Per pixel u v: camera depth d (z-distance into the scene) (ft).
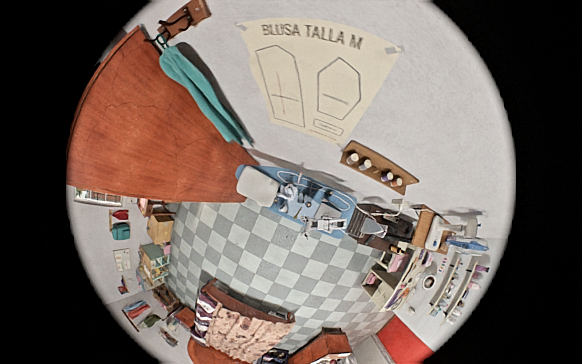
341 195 2.886
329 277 4.917
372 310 4.141
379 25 0.194
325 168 2.553
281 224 5.496
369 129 0.978
